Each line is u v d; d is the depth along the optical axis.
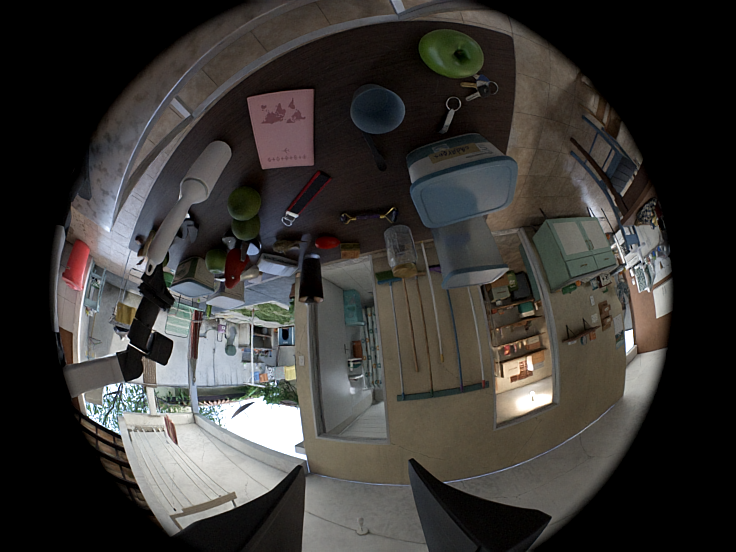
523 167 0.914
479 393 1.422
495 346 3.079
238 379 5.009
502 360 3.022
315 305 2.423
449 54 0.072
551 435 0.896
